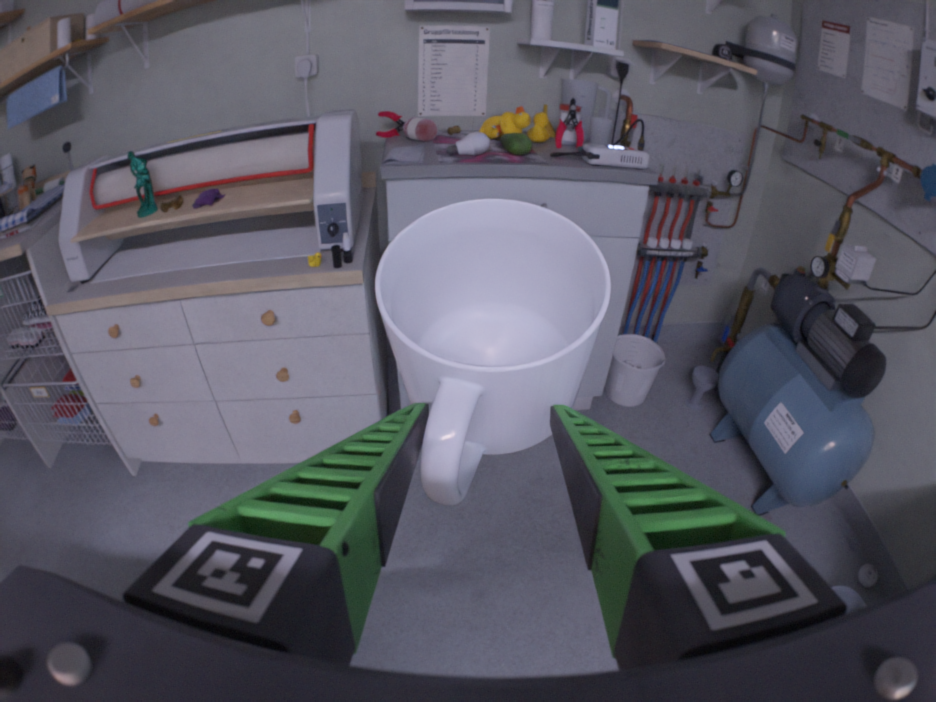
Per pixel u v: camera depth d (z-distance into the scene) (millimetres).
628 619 64
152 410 1122
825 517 1227
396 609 1044
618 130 1416
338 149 932
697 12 1167
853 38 887
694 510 78
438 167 1004
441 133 1303
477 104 1324
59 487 1140
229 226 1126
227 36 1040
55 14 732
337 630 62
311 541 77
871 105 928
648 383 1610
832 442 988
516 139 1059
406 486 123
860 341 975
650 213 1621
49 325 1058
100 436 1371
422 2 1028
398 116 1243
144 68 1014
